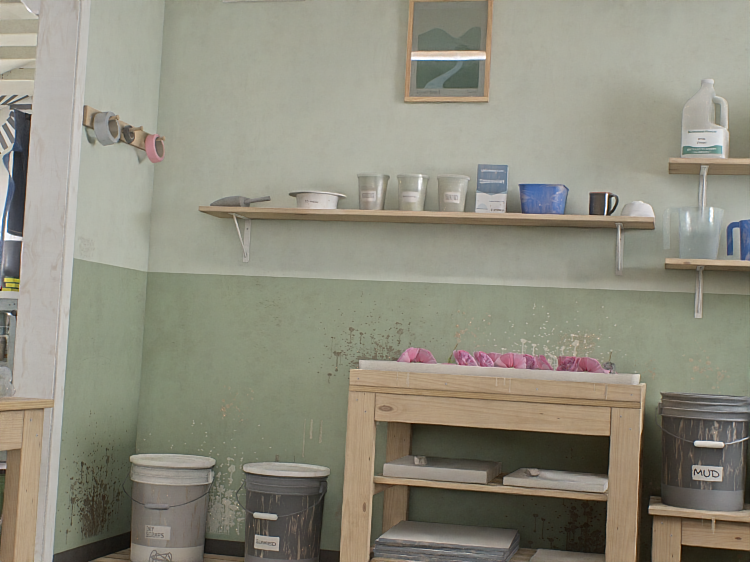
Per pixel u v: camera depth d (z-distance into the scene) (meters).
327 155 4.617
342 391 4.536
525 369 3.761
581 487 3.798
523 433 4.361
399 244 4.523
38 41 4.163
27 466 2.713
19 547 2.692
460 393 3.784
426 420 3.805
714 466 3.859
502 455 4.374
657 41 4.346
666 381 4.253
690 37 4.318
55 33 4.150
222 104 4.737
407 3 4.583
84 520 4.325
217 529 4.616
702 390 4.221
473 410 3.772
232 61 4.739
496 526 4.361
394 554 3.894
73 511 4.241
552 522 4.313
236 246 4.680
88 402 4.321
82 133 4.202
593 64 4.395
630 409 3.655
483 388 3.768
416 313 4.488
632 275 4.308
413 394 3.821
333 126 4.619
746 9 4.278
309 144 4.637
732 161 4.020
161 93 4.803
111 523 4.537
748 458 4.168
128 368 4.630
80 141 4.164
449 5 4.529
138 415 4.728
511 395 3.745
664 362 4.259
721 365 4.212
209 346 4.677
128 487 4.669
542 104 4.430
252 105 4.706
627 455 3.648
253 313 4.643
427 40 4.542
